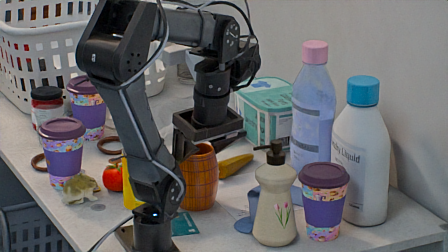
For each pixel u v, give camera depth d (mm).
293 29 2488
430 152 2106
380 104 2229
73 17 3038
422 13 2059
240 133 2064
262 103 2339
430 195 2128
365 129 2019
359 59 2271
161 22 1812
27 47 2810
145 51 1776
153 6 1768
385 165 2035
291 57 2516
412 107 2134
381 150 2019
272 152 1973
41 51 2469
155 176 1889
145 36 1768
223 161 2245
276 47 2570
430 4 2033
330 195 1976
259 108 2333
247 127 2404
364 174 2029
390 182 2242
